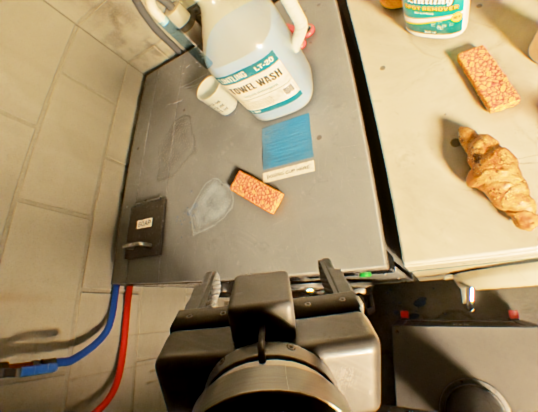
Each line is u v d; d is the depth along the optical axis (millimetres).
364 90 769
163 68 929
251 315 130
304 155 539
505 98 377
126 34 904
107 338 752
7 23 668
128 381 773
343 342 127
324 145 525
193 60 848
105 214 833
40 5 753
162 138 795
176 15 782
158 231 667
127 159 945
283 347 119
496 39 423
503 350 769
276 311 130
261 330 125
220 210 602
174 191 696
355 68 664
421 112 452
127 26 876
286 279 152
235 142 643
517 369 738
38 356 597
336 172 496
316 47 613
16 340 568
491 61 402
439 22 440
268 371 102
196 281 589
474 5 459
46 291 646
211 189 634
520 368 735
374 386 128
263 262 512
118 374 706
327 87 563
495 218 356
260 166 585
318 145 532
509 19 421
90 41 889
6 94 645
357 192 466
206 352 130
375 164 569
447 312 1107
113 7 809
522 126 370
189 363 127
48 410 586
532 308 969
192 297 210
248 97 530
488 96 391
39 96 718
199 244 602
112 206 860
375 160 589
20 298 594
